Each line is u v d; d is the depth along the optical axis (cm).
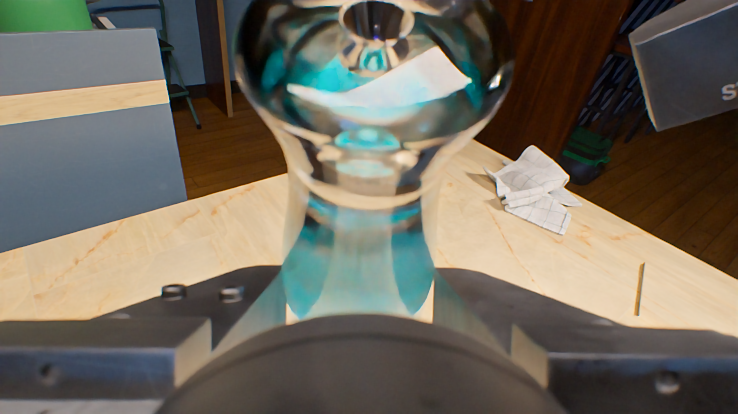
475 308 9.5
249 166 219.5
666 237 209.9
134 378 5.5
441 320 12.5
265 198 69.4
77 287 49.9
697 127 356.5
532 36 227.8
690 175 275.0
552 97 228.9
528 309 9.5
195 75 276.0
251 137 246.8
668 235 211.7
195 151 225.8
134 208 75.0
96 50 58.6
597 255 67.1
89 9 222.5
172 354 5.5
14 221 63.9
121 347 5.5
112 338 5.8
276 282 12.2
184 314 8.8
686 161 293.1
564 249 67.4
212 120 259.4
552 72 224.9
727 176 279.9
